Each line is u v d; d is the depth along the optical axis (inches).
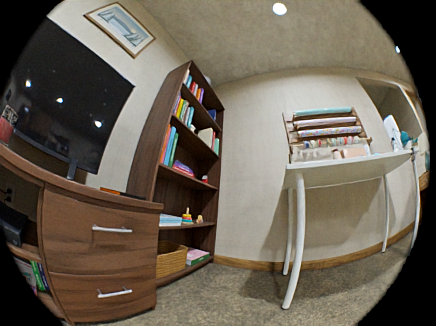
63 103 10.81
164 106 32.87
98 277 7.33
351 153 18.13
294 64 51.61
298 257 15.67
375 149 23.45
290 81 52.98
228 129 60.43
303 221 17.91
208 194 51.82
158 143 27.40
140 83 33.50
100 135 18.04
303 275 22.94
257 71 62.84
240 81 69.28
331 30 21.69
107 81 18.10
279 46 44.36
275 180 42.86
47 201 5.23
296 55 45.87
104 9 11.77
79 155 14.40
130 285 10.43
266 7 25.99
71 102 12.20
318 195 33.52
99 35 16.32
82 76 12.92
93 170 16.63
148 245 15.30
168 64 45.07
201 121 54.51
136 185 26.30
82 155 14.90
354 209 24.31
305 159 39.70
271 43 44.09
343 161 15.67
